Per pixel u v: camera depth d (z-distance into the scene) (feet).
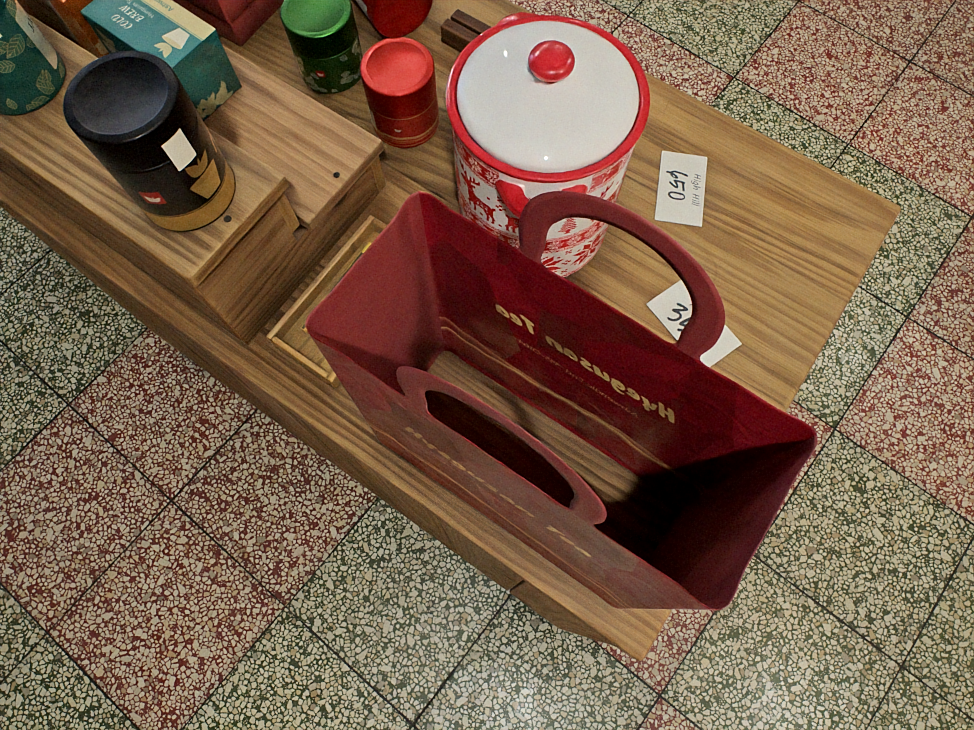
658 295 2.086
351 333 1.380
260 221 1.754
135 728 3.831
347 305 1.288
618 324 1.223
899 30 5.421
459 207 2.001
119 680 3.913
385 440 1.853
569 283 1.208
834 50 5.360
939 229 4.826
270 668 3.927
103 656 3.956
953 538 4.127
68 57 1.839
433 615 4.014
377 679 3.903
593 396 1.608
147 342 4.602
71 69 1.825
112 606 4.047
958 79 5.257
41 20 2.155
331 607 4.034
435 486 1.906
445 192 2.220
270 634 3.988
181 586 4.081
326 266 2.056
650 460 1.740
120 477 4.301
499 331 1.634
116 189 1.699
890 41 5.385
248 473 4.302
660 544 1.842
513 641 3.962
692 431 1.419
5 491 4.279
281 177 1.706
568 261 1.980
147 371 4.534
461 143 1.633
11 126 1.766
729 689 3.867
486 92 1.586
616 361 1.362
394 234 1.289
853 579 4.055
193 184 1.522
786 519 4.175
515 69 1.581
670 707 3.840
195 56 1.874
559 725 3.816
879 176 4.975
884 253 4.767
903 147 5.056
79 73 1.388
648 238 0.951
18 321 4.663
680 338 1.128
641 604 1.426
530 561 1.837
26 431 4.406
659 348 1.203
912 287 4.679
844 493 4.223
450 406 1.982
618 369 1.389
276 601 4.048
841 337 4.563
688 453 1.535
